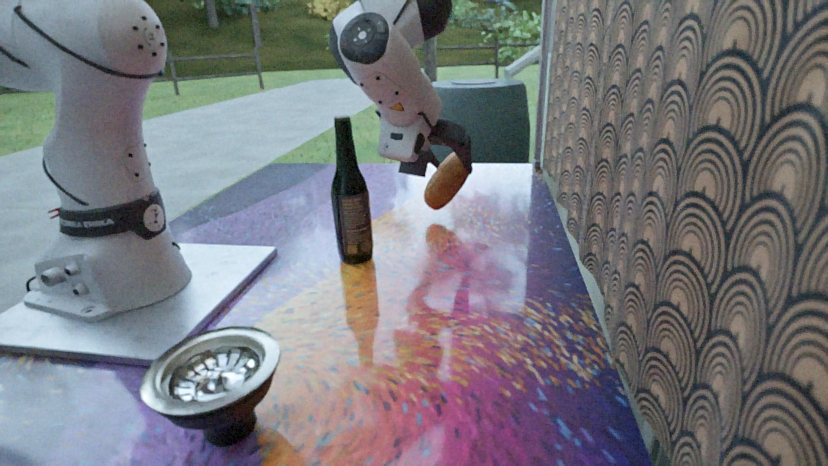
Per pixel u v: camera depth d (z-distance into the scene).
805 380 0.198
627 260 0.455
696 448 0.313
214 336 0.420
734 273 0.276
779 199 0.232
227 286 0.634
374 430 0.405
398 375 0.471
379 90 0.577
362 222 0.683
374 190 1.067
